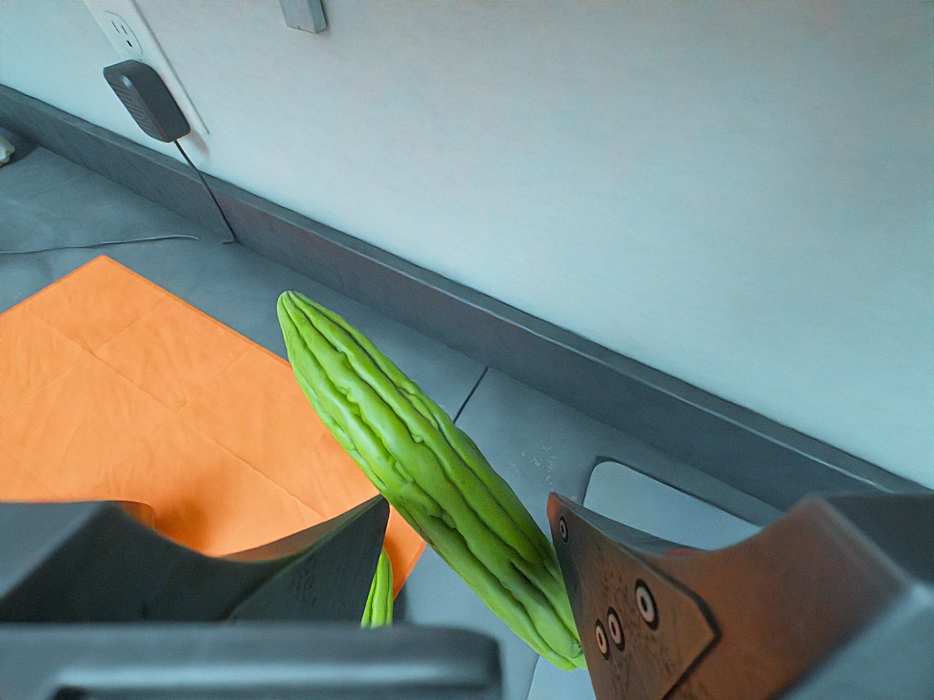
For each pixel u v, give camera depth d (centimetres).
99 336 41.9
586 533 9.9
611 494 33.8
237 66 29.1
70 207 55.1
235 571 5.4
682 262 22.7
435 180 27.7
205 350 41.4
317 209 38.8
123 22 31.1
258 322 44.1
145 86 33.4
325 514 32.3
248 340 42.4
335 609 9.0
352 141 29.0
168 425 36.3
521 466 35.4
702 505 33.6
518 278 31.2
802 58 14.0
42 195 56.6
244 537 31.0
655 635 6.6
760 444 28.4
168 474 33.7
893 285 18.0
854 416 24.7
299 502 32.8
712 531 32.3
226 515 32.0
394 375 12.6
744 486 33.8
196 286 47.0
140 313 44.0
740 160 17.4
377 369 12.4
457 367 41.5
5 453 34.1
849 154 15.3
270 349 42.0
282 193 39.9
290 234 41.6
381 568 27.5
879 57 13.1
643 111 17.8
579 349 31.4
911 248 16.6
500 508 12.1
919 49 12.5
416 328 43.4
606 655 8.7
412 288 37.0
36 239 50.9
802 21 13.3
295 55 25.6
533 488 34.3
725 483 35.2
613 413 35.7
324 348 12.3
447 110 23.0
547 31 17.4
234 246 51.5
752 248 20.0
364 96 25.3
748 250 20.2
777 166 16.8
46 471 33.4
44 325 42.5
